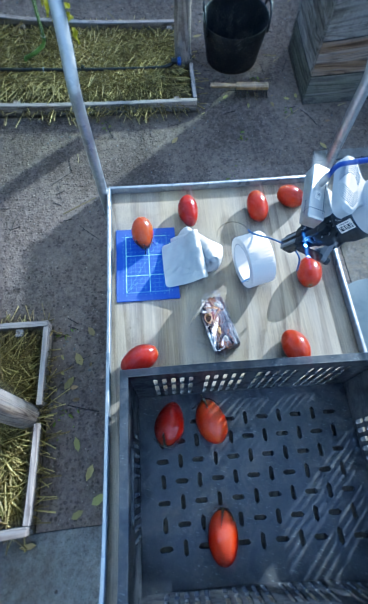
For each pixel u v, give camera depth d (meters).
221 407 0.678
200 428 0.630
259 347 0.741
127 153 1.785
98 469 1.214
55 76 1.904
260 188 0.911
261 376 0.605
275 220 0.871
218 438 0.618
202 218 0.872
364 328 1.102
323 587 0.575
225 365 0.551
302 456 0.647
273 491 0.624
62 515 1.161
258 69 2.039
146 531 0.599
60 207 1.648
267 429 0.664
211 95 1.956
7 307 1.447
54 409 1.290
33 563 1.117
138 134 1.837
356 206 0.510
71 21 2.061
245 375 0.591
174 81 1.912
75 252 1.553
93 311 1.443
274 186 0.913
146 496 0.619
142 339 0.746
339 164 0.505
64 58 0.627
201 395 0.673
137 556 0.536
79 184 1.703
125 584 0.444
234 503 0.616
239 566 0.583
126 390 0.534
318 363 0.555
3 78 1.894
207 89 1.974
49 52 1.972
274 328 0.758
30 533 1.114
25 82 1.882
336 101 1.933
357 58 1.757
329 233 0.587
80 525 1.151
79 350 1.377
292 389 0.693
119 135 1.832
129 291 0.787
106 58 1.969
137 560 0.534
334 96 1.907
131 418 0.555
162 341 0.744
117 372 0.717
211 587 0.572
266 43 2.124
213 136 1.836
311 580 0.579
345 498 0.622
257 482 0.629
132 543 0.493
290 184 0.916
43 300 1.460
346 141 1.825
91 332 1.405
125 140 1.819
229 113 1.902
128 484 0.486
